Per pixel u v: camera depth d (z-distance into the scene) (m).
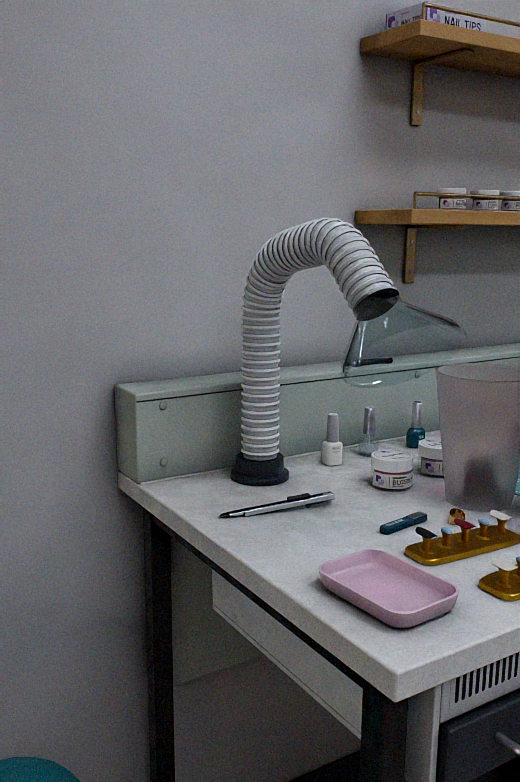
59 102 0.959
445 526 0.885
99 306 1.034
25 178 0.954
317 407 1.161
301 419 1.149
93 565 1.099
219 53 1.059
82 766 1.150
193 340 1.119
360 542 0.838
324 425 1.174
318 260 0.864
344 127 1.191
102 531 1.097
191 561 1.127
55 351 1.014
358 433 1.214
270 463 1.025
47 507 1.047
